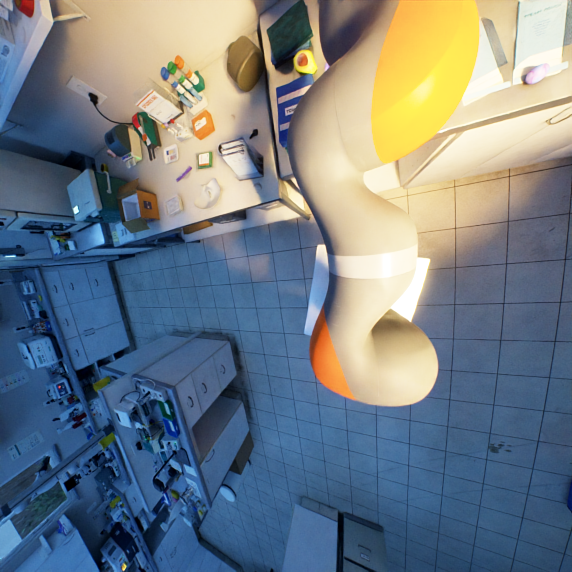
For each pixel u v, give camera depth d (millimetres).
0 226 977
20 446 2064
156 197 998
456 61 130
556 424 1124
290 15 516
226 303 2051
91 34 566
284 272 1705
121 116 915
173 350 1905
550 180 941
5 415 1993
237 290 1955
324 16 214
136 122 820
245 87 625
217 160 802
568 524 1190
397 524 1765
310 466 2067
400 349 264
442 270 1231
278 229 1646
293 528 1937
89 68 665
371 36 150
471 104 436
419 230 1241
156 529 3163
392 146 185
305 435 1999
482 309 1180
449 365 1320
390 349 268
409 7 133
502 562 1423
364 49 153
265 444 2290
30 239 1591
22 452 2071
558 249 980
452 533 1552
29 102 745
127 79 735
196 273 2144
